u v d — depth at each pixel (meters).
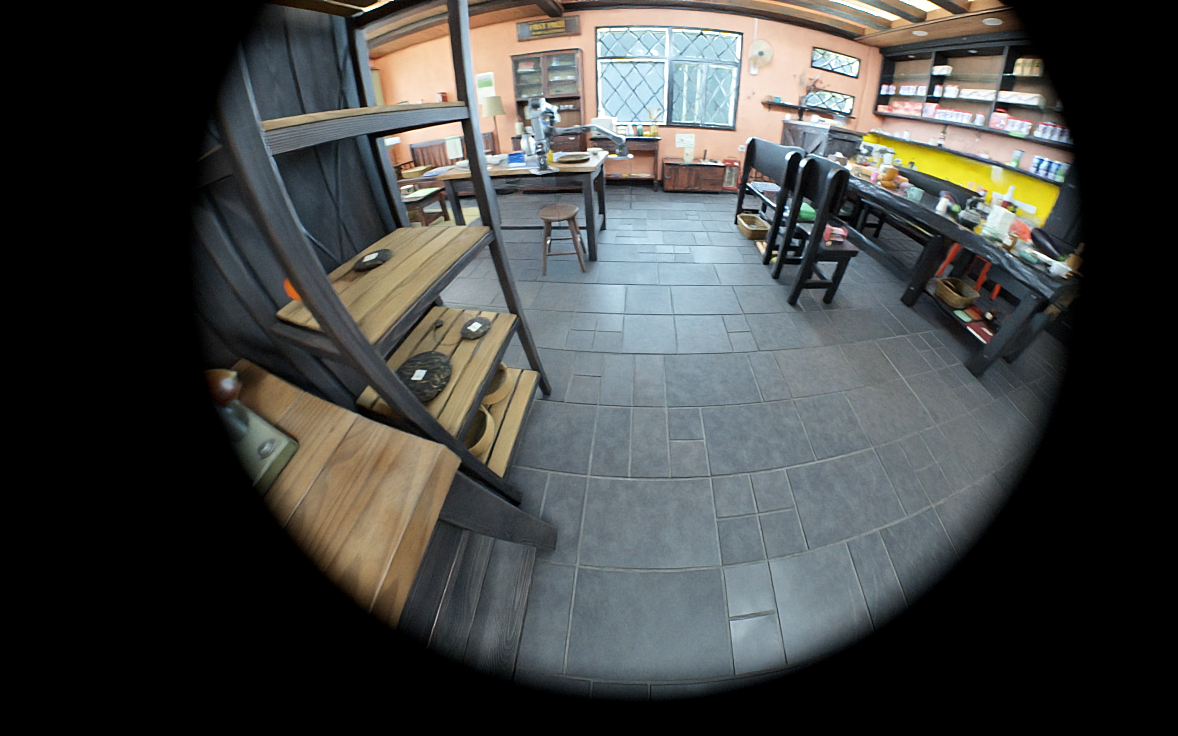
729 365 1.224
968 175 1.958
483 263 2.042
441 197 2.728
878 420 0.855
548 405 1.031
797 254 1.985
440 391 0.530
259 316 0.261
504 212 3.086
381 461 0.189
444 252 0.527
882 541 0.466
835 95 3.185
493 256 0.706
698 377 1.171
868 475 0.671
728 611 0.403
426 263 0.485
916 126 2.626
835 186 1.193
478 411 0.791
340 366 0.460
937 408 0.819
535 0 2.240
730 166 3.634
